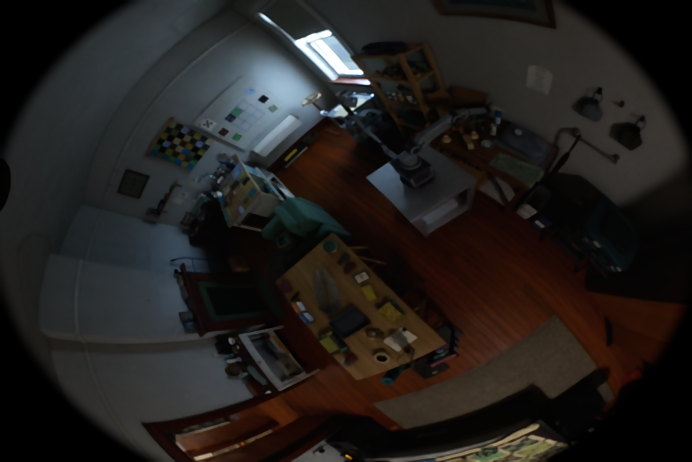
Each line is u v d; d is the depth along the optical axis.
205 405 0.778
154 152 1.772
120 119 1.088
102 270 1.033
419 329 0.980
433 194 1.170
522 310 1.175
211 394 0.963
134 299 1.162
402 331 1.016
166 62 0.893
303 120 2.808
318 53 1.594
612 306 0.484
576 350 0.643
